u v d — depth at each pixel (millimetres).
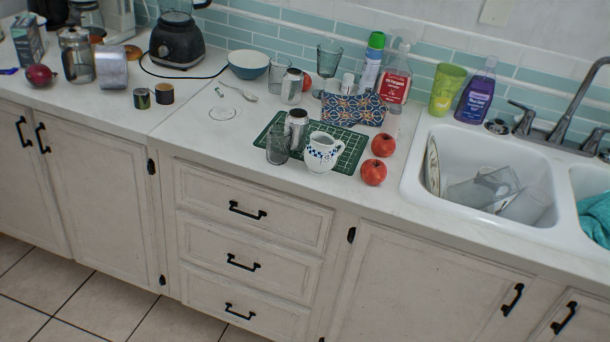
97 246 1775
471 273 1217
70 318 1815
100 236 1728
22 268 1968
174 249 1635
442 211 1177
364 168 1215
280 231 1370
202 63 1673
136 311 1873
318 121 1452
